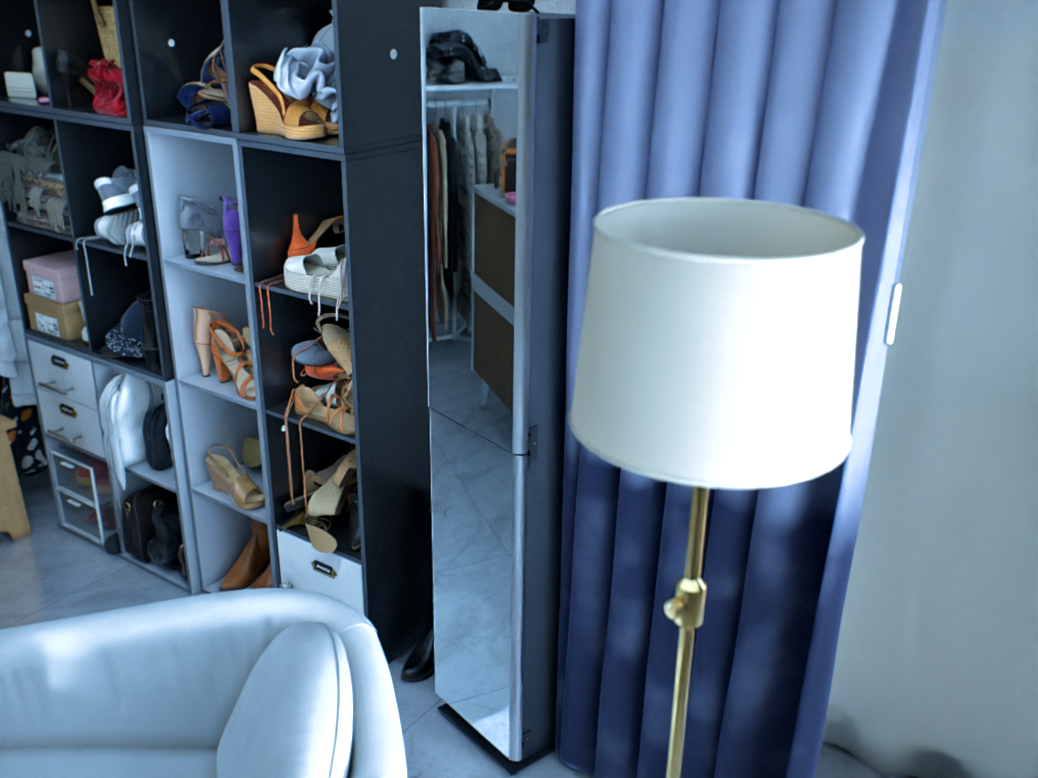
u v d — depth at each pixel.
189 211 2.658
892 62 1.571
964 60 1.849
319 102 2.328
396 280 2.447
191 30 2.609
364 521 2.561
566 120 1.903
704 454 1.130
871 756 2.417
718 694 2.084
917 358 2.064
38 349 3.168
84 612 3.004
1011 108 1.814
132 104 2.540
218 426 2.996
